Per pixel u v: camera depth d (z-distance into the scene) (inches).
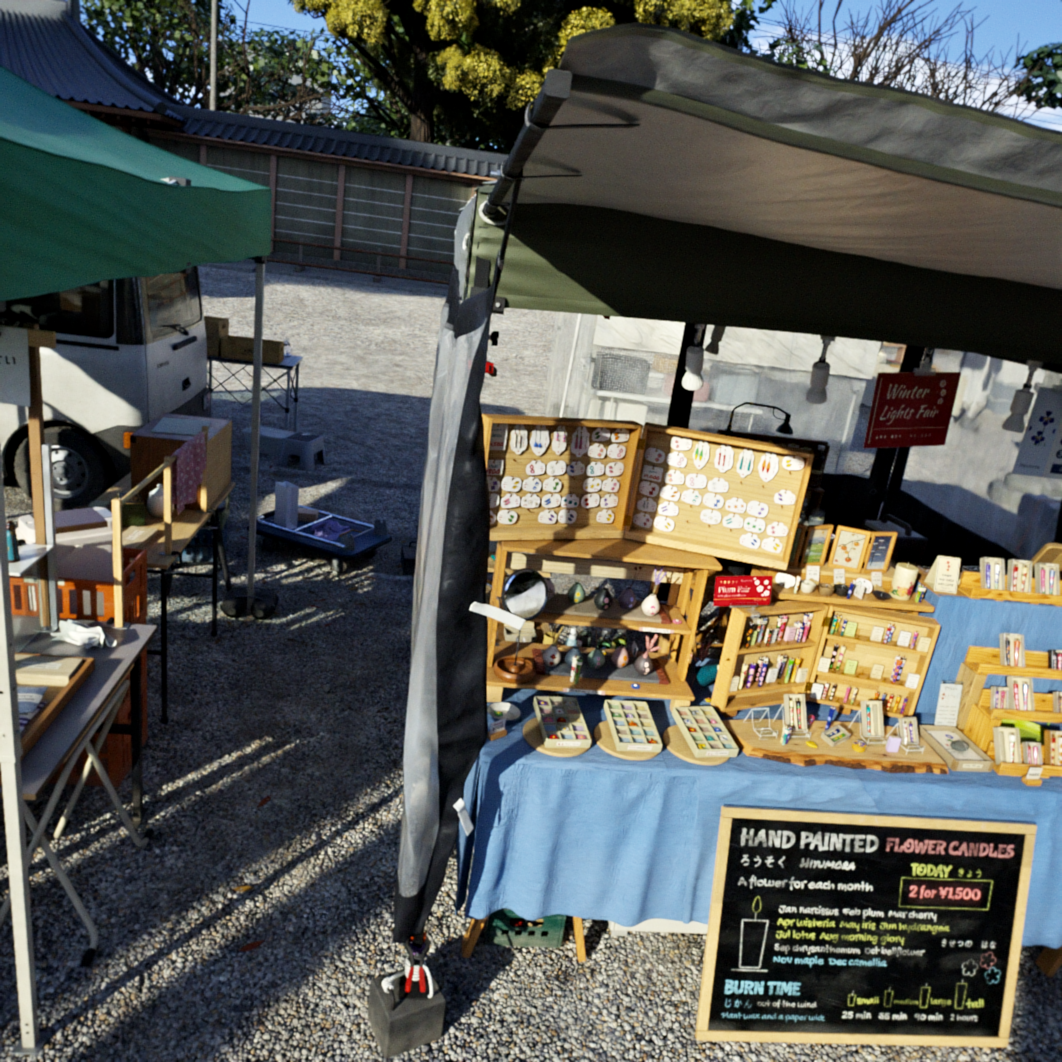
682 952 101.27
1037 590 104.33
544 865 89.57
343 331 529.19
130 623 105.87
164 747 125.60
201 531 186.96
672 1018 92.30
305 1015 86.79
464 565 67.96
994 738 96.79
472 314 69.63
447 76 714.62
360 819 115.72
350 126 1215.70
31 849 85.93
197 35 1147.24
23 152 60.70
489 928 97.40
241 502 229.76
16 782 70.61
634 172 44.85
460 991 92.12
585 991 94.22
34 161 62.37
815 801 89.98
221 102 1263.29
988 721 97.93
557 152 43.92
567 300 73.61
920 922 92.25
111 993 86.29
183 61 1224.35
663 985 97.06
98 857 103.20
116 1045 81.28
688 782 89.16
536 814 87.75
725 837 88.79
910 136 30.24
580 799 88.73
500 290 72.87
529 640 114.50
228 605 163.83
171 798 114.76
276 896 101.68
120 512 100.14
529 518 95.57
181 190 97.01
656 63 28.67
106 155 104.81
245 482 246.15
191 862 104.64
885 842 91.20
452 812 80.30
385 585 190.23
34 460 96.04
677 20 784.41
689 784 89.28
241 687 143.21
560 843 89.80
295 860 107.28
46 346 91.47
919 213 40.07
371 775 125.55
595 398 300.10
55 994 85.70
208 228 109.65
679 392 179.77
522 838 89.55
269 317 538.89
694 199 48.54
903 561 163.49
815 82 28.38
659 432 96.60
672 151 38.03
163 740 126.50
